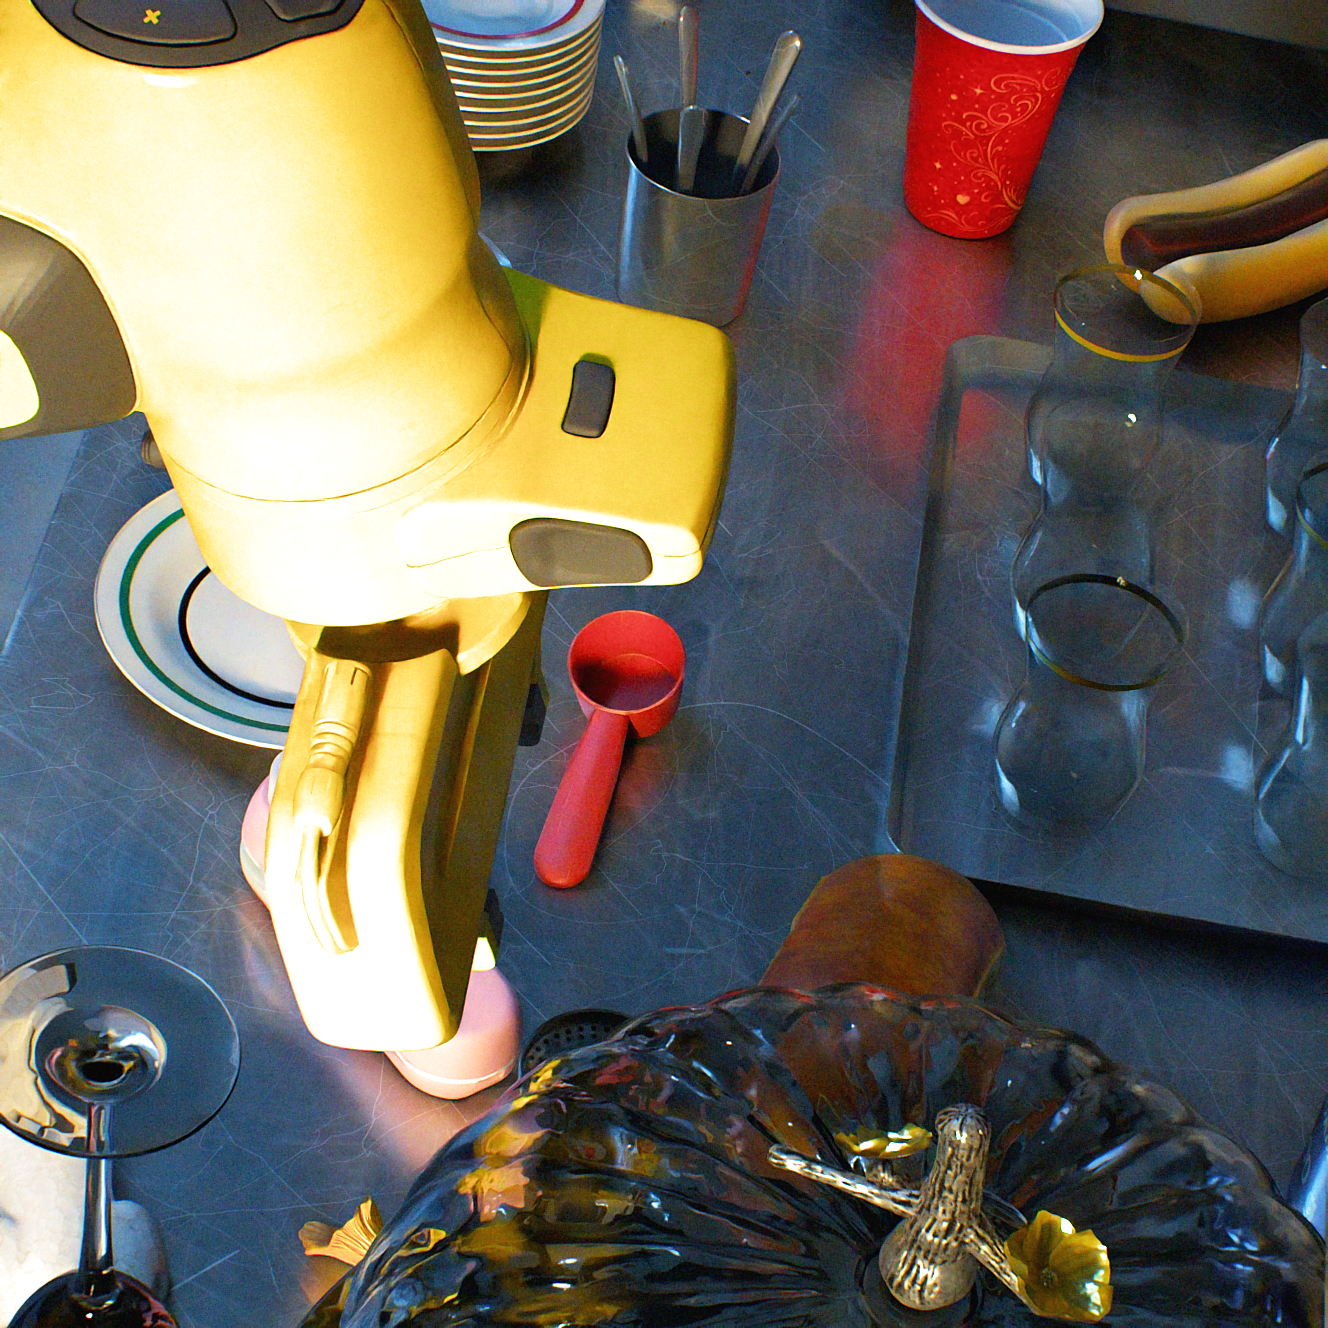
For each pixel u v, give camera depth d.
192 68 0.741
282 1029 1.221
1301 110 1.684
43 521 2.671
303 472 0.826
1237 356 1.547
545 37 1.531
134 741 1.305
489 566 0.855
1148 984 1.287
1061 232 1.592
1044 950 1.292
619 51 1.644
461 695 0.909
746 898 1.291
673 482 0.849
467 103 1.543
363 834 0.867
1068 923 1.303
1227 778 1.364
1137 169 1.633
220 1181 1.173
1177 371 1.508
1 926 1.236
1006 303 1.551
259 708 1.307
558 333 0.869
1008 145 1.538
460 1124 1.203
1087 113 1.659
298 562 0.850
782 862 1.305
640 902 1.283
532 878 1.284
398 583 0.857
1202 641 1.415
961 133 1.534
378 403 0.818
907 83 1.656
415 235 0.789
